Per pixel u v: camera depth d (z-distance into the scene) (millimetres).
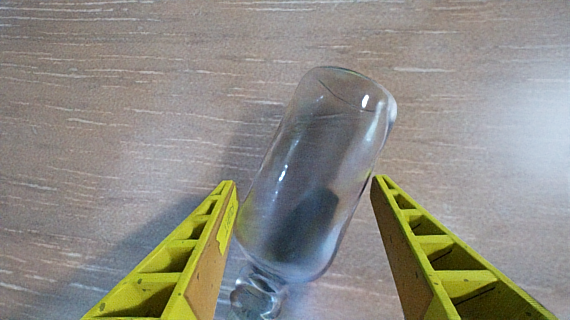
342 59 122
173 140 131
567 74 106
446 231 66
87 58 145
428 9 118
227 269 118
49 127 144
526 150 105
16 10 158
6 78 153
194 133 129
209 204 87
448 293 57
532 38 110
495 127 108
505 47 111
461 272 55
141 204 129
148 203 129
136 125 135
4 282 136
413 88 115
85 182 136
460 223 105
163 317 51
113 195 132
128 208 130
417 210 74
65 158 140
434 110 112
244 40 131
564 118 104
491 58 111
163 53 138
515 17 112
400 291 69
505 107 108
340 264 111
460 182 107
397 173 112
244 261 118
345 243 112
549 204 101
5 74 154
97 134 138
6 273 137
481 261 57
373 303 107
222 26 134
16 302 134
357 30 122
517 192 104
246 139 124
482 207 105
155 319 51
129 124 136
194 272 62
